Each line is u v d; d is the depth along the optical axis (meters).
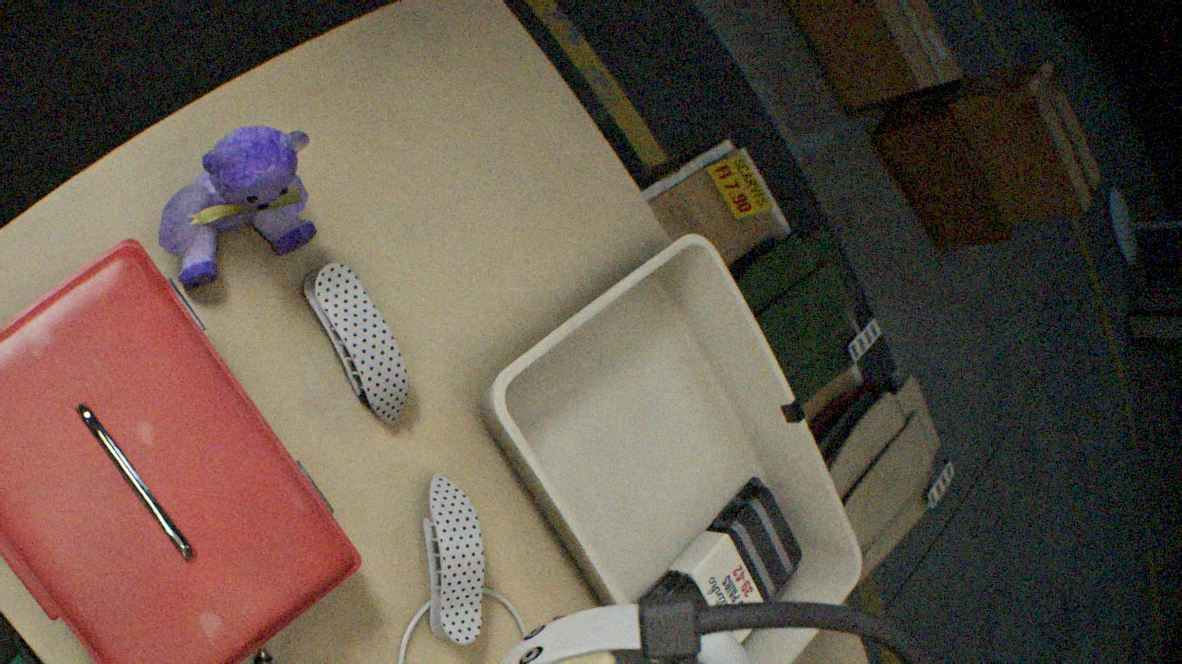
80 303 0.414
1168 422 2.711
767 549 0.664
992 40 1.832
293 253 0.527
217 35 1.136
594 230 0.597
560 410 0.610
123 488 0.443
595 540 0.639
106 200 0.477
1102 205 2.232
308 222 0.496
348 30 0.502
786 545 0.673
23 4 1.006
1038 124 1.186
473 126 0.548
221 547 0.468
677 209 0.930
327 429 0.558
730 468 0.674
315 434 0.556
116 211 0.481
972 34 1.784
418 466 0.585
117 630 0.456
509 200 0.569
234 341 0.526
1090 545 2.384
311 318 0.540
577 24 1.338
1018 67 1.250
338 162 0.523
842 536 0.660
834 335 0.969
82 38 1.061
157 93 1.130
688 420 0.651
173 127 0.480
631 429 0.633
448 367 0.579
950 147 1.457
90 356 0.423
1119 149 2.318
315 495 0.486
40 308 0.409
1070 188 1.239
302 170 0.516
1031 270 2.003
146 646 0.463
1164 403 2.666
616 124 1.408
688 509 0.666
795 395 0.983
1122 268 2.342
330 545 0.489
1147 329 2.274
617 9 1.359
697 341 0.635
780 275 0.925
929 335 1.818
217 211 0.437
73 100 1.086
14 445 0.417
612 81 1.386
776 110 1.533
